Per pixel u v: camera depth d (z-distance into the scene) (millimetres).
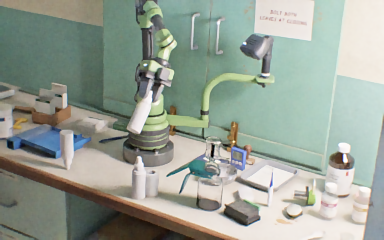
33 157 2220
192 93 2374
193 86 2363
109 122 2545
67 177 2093
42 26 2707
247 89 2250
